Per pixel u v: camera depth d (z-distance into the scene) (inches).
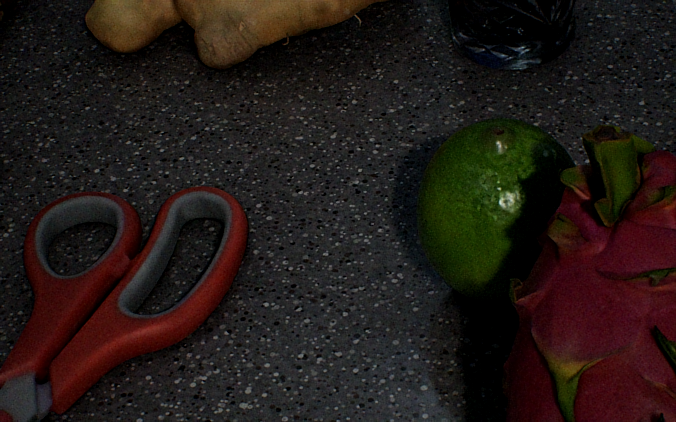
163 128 24.89
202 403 20.63
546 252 17.71
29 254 22.38
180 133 24.76
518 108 24.45
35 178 24.29
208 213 23.04
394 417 20.16
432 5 26.65
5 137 25.10
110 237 23.14
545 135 20.34
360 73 25.46
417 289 21.79
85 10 27.50
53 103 25.63
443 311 21.44
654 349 16.45
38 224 22.82
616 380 16.50
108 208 23.02
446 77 25.18
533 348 17.24
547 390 16.92
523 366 17.35
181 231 23.10
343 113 24.75
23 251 22.66
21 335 21.22
